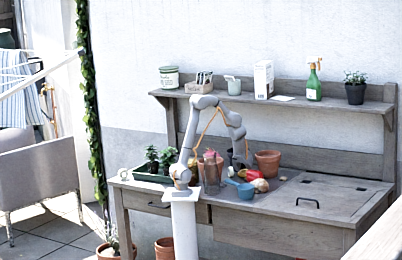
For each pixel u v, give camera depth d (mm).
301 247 3057
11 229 4876
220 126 3866
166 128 4096
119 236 3714
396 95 3184
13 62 2574
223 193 3311
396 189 3338
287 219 3064
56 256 4708
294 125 3591
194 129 3195
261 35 3573
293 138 3613
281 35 3505
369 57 3257
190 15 3799
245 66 3676
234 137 3335
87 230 5151
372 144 3358
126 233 3686
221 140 3833
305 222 3013
